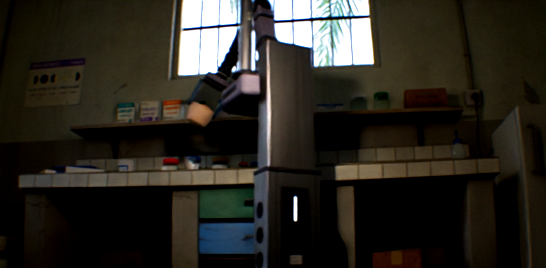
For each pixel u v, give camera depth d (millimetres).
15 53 3403
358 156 2890
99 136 3110
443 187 2497
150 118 2989
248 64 2038
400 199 2812
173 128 2966
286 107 2004
